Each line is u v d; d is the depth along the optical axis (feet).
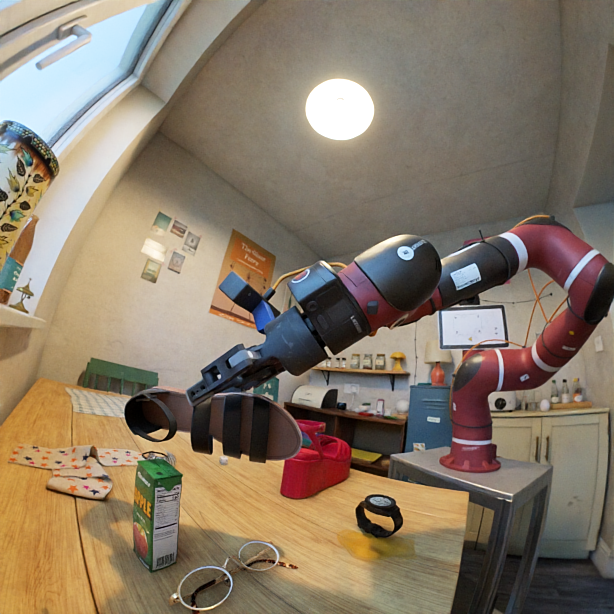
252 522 0.878
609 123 1.403
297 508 1.086
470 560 2.229
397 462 2.292
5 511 0.291
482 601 0.752
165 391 0.899
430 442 3.822
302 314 0.896
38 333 1.808
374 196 5.647
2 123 0.386
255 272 6.200
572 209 3.007
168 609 0.292
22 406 1.081
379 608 0.390
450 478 1.614
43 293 1.578
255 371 0.828
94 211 2.605
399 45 2.327
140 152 3.788
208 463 1.513
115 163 2.190
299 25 2.248
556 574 1.232
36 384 1.693
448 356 4.614
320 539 0.802
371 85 3.068
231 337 5.380
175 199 4.504
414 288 0.782
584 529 1.446
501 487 1.227
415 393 4.390
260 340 6.085
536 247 1.102
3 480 0.400
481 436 1.822
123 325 3.501
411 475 2.036
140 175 3.850
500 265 1.130
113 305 3.393
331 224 7.014
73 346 2.762
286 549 0.706
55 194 1.598
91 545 0.397
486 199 4.825
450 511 1.001
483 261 1.150
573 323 1.012
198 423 0.766
